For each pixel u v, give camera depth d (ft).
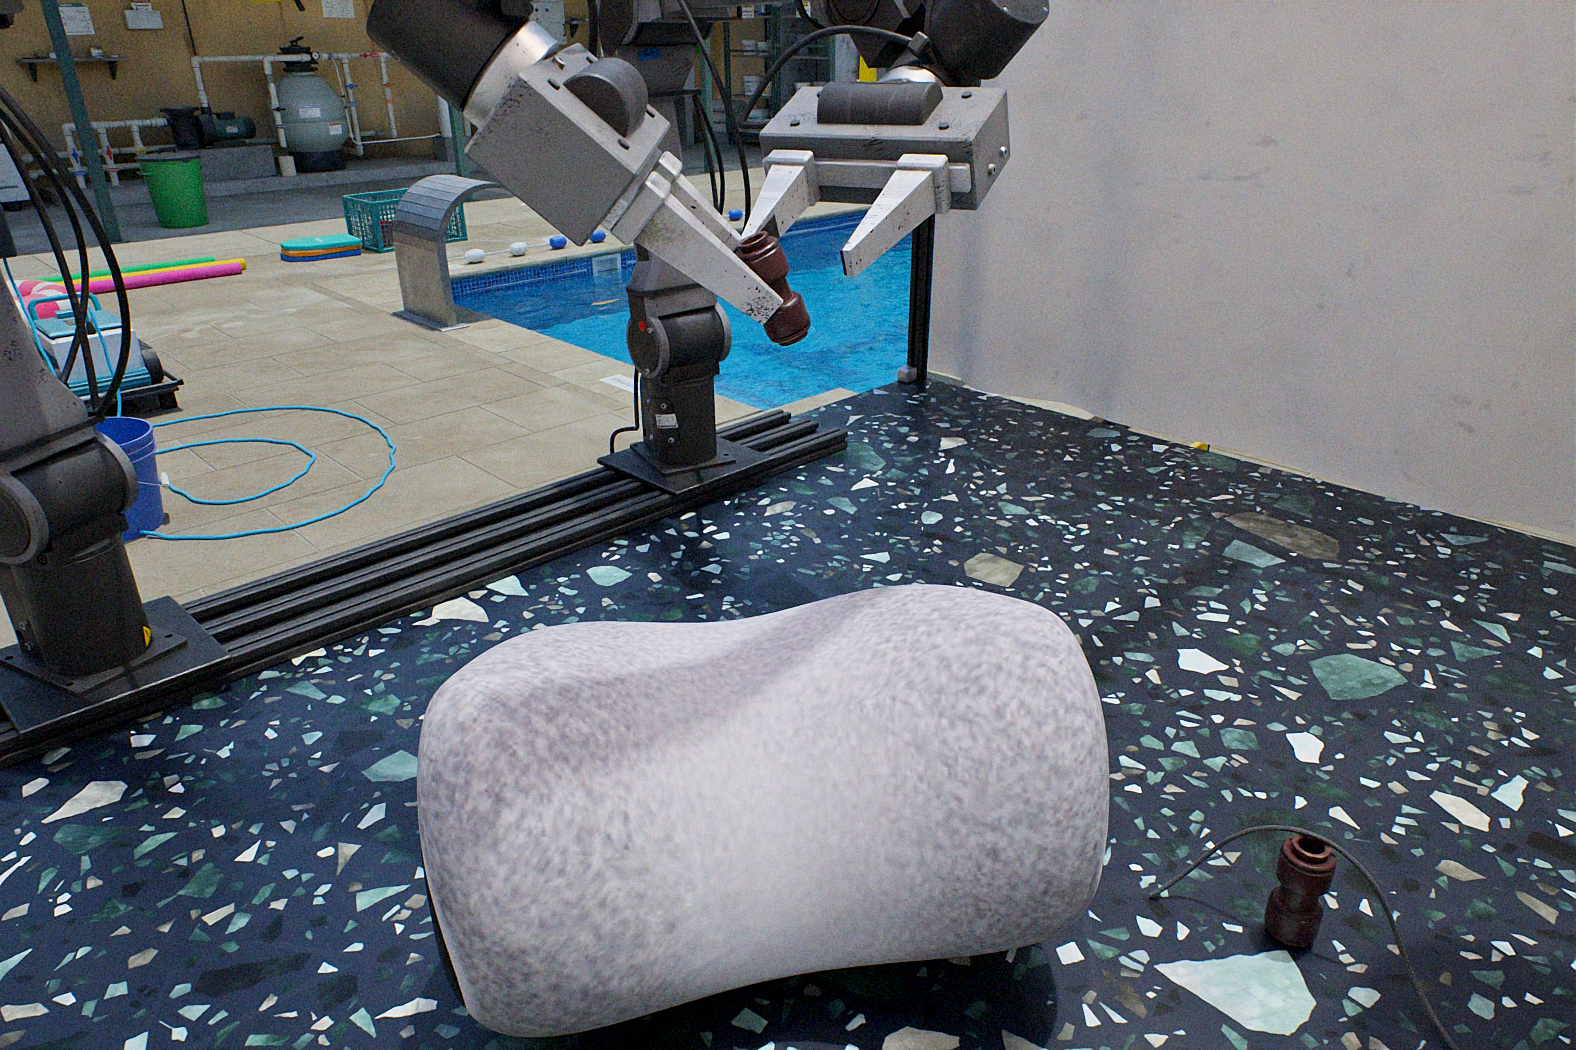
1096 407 4.174
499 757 1.351
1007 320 4.295
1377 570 3.003
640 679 1.556
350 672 2.567
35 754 2.277
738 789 1.538
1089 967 1.755
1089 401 4.205
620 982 1.408
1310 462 3.643
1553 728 2.336
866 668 1.603
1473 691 2.464
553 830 1.345
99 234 1.899
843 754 1.559
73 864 1.988
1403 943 1.798
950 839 1.492
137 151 27.887
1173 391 3.922
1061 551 3.123
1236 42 3.415
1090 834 1.485
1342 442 3.534
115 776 2.219
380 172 31.397
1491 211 3.034
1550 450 3.160
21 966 1.775
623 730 1.469
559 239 21.742
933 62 2.211
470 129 34.585
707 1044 1.628
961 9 2.117
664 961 1.448
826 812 1.549
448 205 15.647
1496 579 2.951
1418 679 2.510
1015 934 1.517
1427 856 1.983
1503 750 2.267
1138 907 1.873
